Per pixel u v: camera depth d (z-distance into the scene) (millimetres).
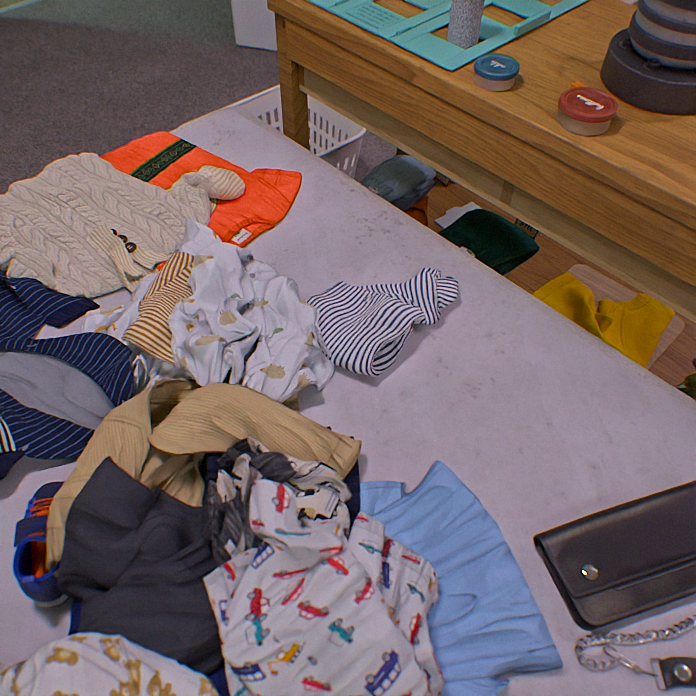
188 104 2290
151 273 914
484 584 618
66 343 819
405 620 575
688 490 695
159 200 988
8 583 653
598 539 661
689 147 862
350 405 791
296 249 965
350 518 689
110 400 767
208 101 2303
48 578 603
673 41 861
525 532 691
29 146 2123
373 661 523
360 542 620
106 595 552
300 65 1250
